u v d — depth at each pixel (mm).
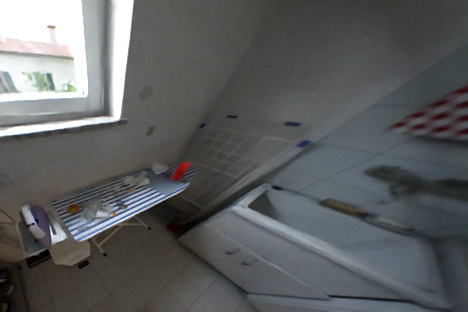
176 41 499
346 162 651
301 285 670
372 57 505
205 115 988
